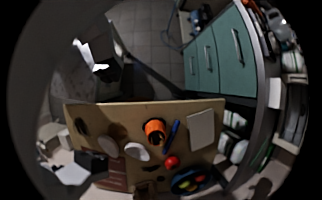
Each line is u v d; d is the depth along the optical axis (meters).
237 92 0.310
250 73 0.230
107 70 0.058
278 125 0.176
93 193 0.270
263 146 0.190
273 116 0.191
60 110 0.933
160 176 0.333
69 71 0.360
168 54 1.010
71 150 0.594
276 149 0.227
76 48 0.345
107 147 0.275
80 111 0.278
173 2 0.931
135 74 1.000
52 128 0.632
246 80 0.255
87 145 0.292
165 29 0.974
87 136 0.285
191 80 0.778
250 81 0.235
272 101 0.157
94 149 0.296
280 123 0.165
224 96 0.410
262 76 0.172
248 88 0.248
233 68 0.319
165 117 0.307
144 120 0.302
